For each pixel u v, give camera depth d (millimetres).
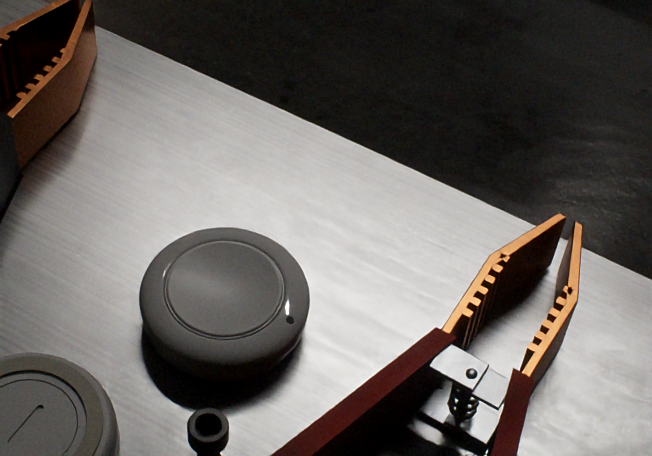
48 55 401
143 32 1708
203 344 330
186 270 344
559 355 351
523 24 1768
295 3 1762
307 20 1742
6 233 364
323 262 365
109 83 403
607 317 360
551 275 368
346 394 339
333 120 1632
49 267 358
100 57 410
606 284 367
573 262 342
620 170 1613
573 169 1609
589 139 1642
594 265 371
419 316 356
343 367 344
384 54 1712
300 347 347
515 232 377
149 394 335
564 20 1780
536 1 1800
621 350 353
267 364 334
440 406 336
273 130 395
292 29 1730
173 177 381
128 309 351
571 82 1704
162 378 338
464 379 317
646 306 363
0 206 365
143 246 365
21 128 367
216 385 338
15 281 354
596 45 1753
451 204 382
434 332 324
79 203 372
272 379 341
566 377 347
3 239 363
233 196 378
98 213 371
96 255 361
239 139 392
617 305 363
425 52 1719
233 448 327
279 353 334
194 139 391
